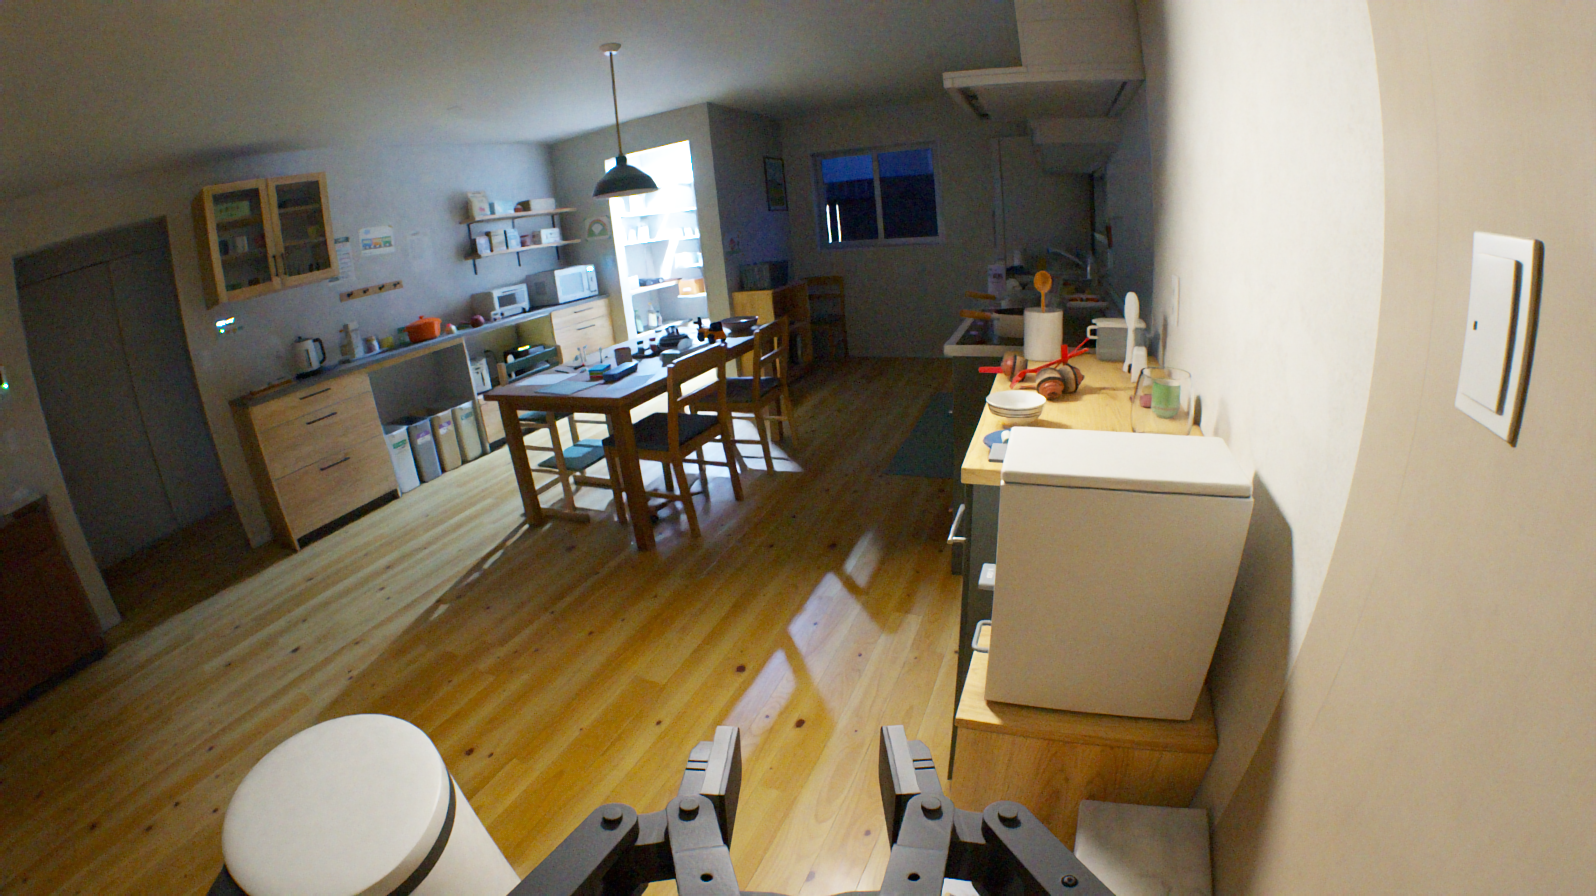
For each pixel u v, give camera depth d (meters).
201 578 2.394
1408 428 0.315
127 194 1.847
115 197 1.784
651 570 2.380
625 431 2.364
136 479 2.757
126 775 1.063
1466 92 0.186
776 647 1.862
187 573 2.444
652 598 2.186
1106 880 0.561
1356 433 0.406
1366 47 0.296
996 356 1.823
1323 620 0.431
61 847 0.682
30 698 1.185
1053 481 0.688
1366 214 0.363
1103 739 0.727
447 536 2.798
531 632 2.010
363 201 3.287
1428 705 0.235
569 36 2.301
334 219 3.114
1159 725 0.718
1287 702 0.473
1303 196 0.497
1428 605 0.262
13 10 0.406
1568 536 0.133
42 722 1.112
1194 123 0.932
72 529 1.698
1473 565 0.217
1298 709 0.443
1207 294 0.964
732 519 2.754
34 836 0.648
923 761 0.157
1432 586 0.261
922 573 2.176
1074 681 0.762
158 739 1.263
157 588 2.264
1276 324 0.618
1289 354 0.577
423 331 3.511
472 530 2.848
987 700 0.841
